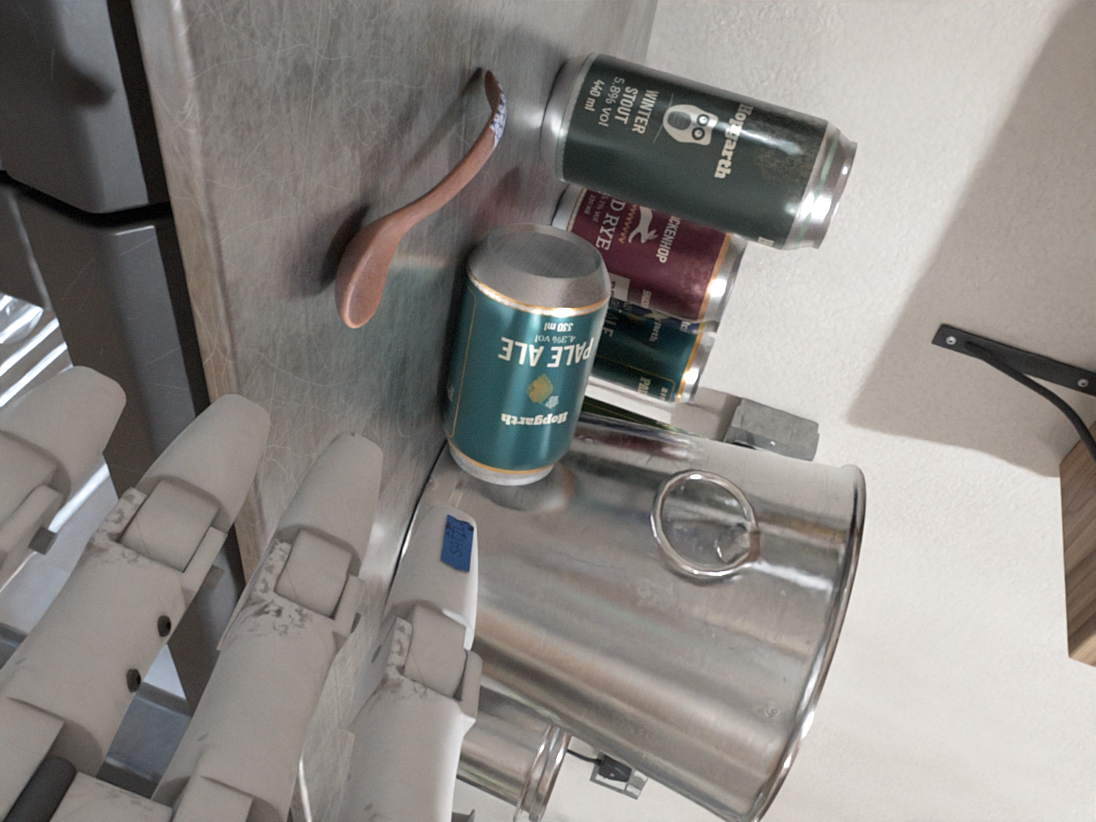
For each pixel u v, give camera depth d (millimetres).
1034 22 644
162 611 111
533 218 518
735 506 472
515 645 477
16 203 236
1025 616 1034
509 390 418
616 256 556
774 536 460
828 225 451
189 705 435
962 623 1076
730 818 484
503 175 433
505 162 429
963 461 918
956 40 668
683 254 548
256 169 227
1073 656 729
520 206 482
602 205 557
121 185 222
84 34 195
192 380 274
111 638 103
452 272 408
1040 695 1115
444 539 154
